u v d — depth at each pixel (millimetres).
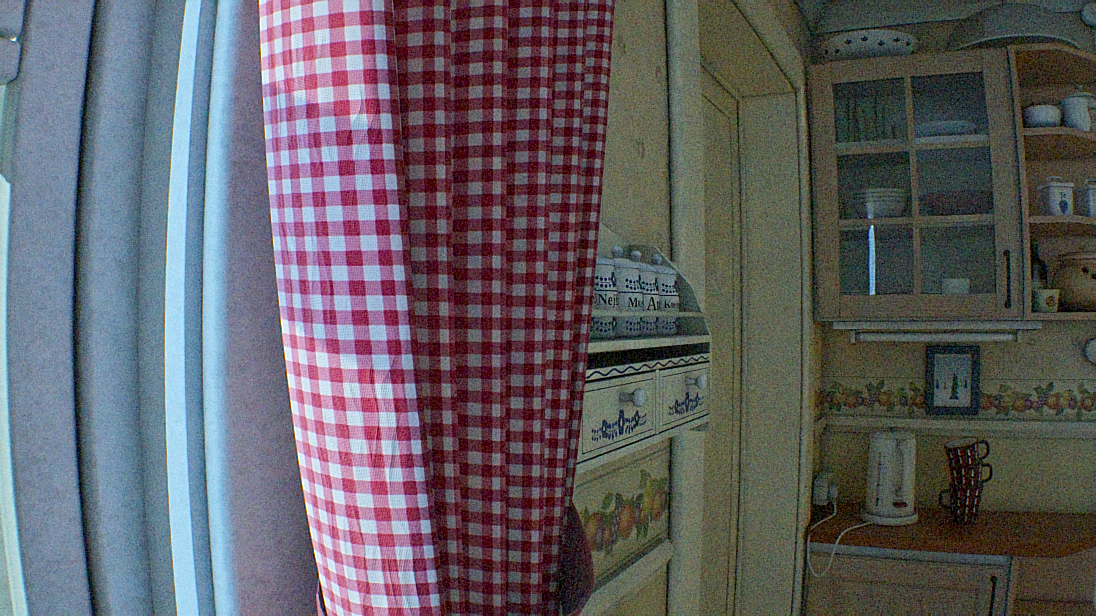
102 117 373
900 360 2062
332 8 299
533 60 424
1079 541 1532
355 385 319
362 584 332
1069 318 1556
